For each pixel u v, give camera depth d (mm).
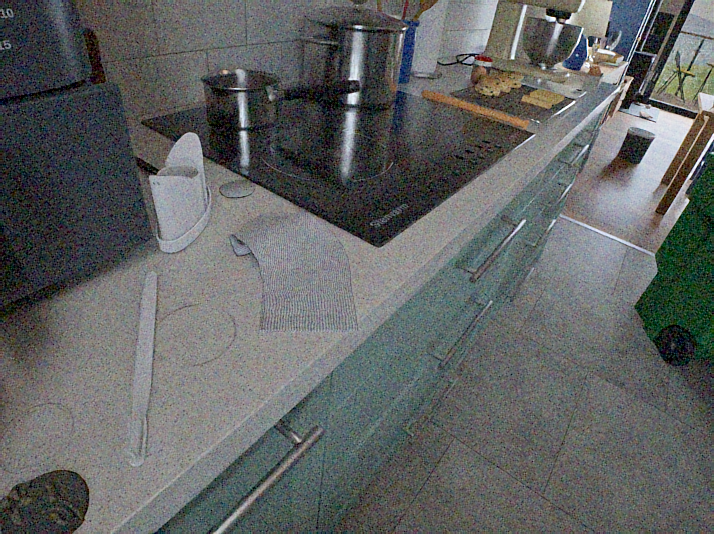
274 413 297
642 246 2302
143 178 517
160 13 648
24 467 222
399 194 534
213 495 338
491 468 1154
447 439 1220
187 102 768
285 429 336
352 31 730
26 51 241
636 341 1643
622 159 3538
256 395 282
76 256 324
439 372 1052
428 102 922
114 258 383
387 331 495
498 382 1414
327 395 428
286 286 373
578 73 2342
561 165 1164
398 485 1094
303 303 357
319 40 724
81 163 295
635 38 3227
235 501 381
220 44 765
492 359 1498
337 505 796
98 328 313
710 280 1381
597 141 3910
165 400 270
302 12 886
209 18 721
